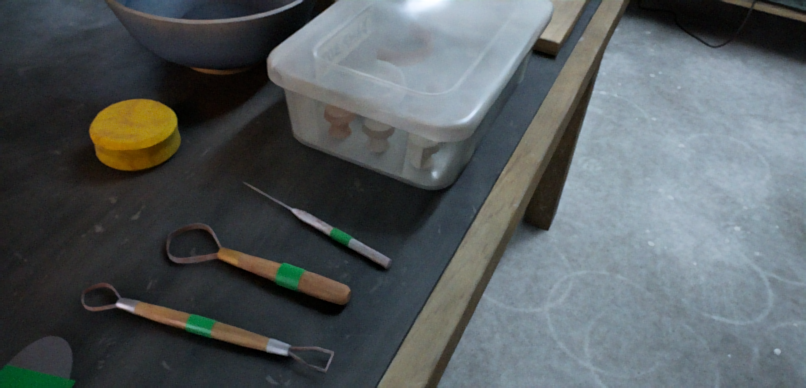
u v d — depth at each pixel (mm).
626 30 2487
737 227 1699
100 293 446
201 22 553
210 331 420
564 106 664
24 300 437
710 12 2667
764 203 1782
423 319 451
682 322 1449
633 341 1400
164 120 547
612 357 1365
